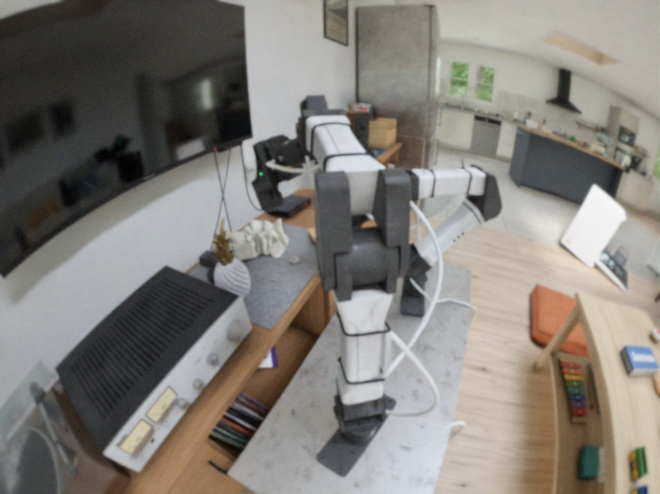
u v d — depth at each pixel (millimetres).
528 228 2153
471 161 4226
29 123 216
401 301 751
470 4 1860
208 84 650
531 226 2191
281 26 929
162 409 363
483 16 2117
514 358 1062
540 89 3655
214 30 562
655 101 1428
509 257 1754
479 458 716
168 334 453
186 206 842
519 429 772
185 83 572
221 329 503
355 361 330
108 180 467
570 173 2788
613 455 269
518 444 721
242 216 1152
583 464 443
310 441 448
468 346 1156
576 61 2240
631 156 2778
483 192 572
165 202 751
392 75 1739
